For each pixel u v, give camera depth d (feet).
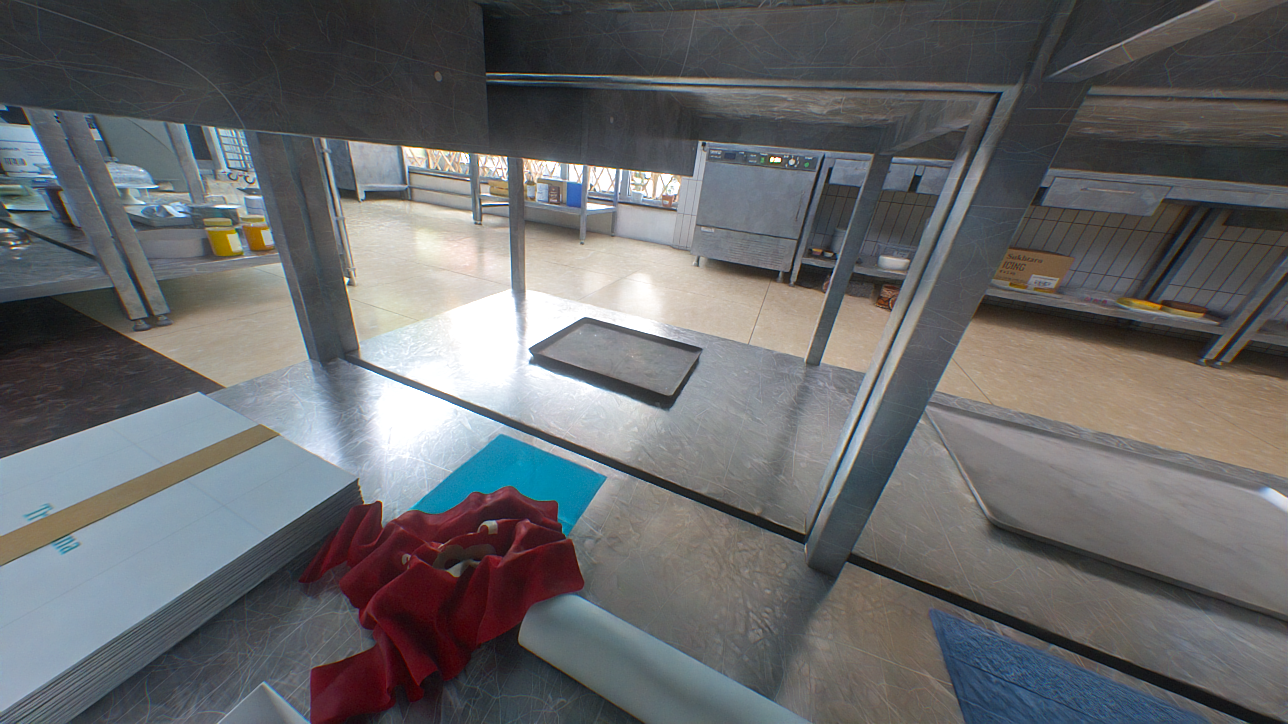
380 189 15.108
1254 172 2.233
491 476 1.954
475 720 1.111
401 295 5.962
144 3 0.696
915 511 2.031
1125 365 6.358
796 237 8.583
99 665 1.052
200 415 1.899
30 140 8.275
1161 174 2.376
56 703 0.991
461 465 2.001
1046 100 0.915
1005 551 1.851
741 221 8.930
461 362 2.982
